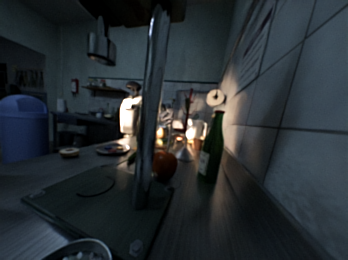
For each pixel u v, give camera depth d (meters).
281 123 0.186
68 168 0.286
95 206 0.175
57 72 2.540
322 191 0.111
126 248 0.127
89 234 0.136
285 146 0.168
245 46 0.502
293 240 0.114
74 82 2.347
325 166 0.112
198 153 0.588
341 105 0.108
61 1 1.806
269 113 0.225
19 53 2.901
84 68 2.286
